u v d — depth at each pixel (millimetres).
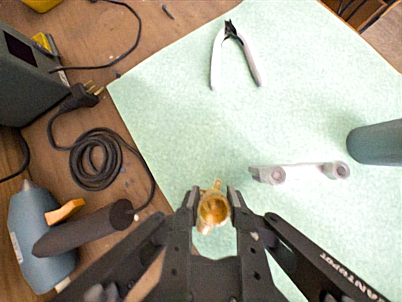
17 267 106
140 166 146
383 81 137
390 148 94
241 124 141
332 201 122
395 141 90
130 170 146
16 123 152
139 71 162
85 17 194
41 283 98
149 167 140
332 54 148
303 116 138
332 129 132
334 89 138
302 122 137
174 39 172
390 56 1090
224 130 141
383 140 98
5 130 155
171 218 77
